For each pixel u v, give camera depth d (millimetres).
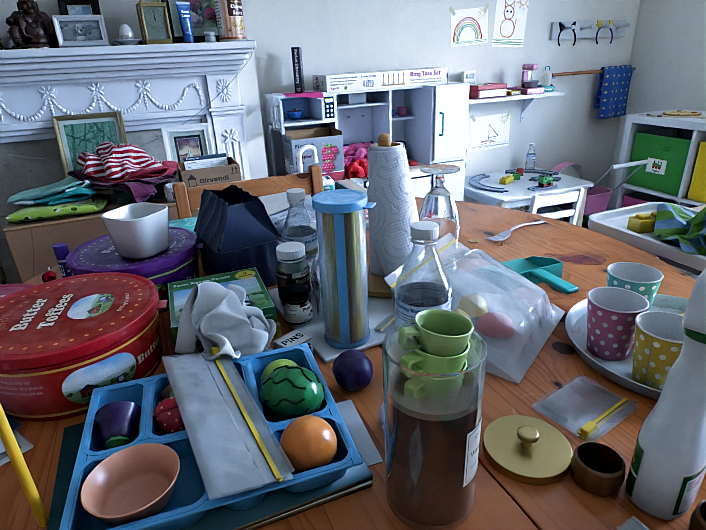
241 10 1685
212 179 1600
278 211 1146
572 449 506
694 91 2690
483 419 552
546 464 476
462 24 2493
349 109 2399
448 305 553
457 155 2400
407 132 2520
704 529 392
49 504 471
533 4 2609
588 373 620
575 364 639
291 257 757
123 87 1707
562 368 632
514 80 2735
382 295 813
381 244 790
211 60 1701
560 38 2731
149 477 472
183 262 820
